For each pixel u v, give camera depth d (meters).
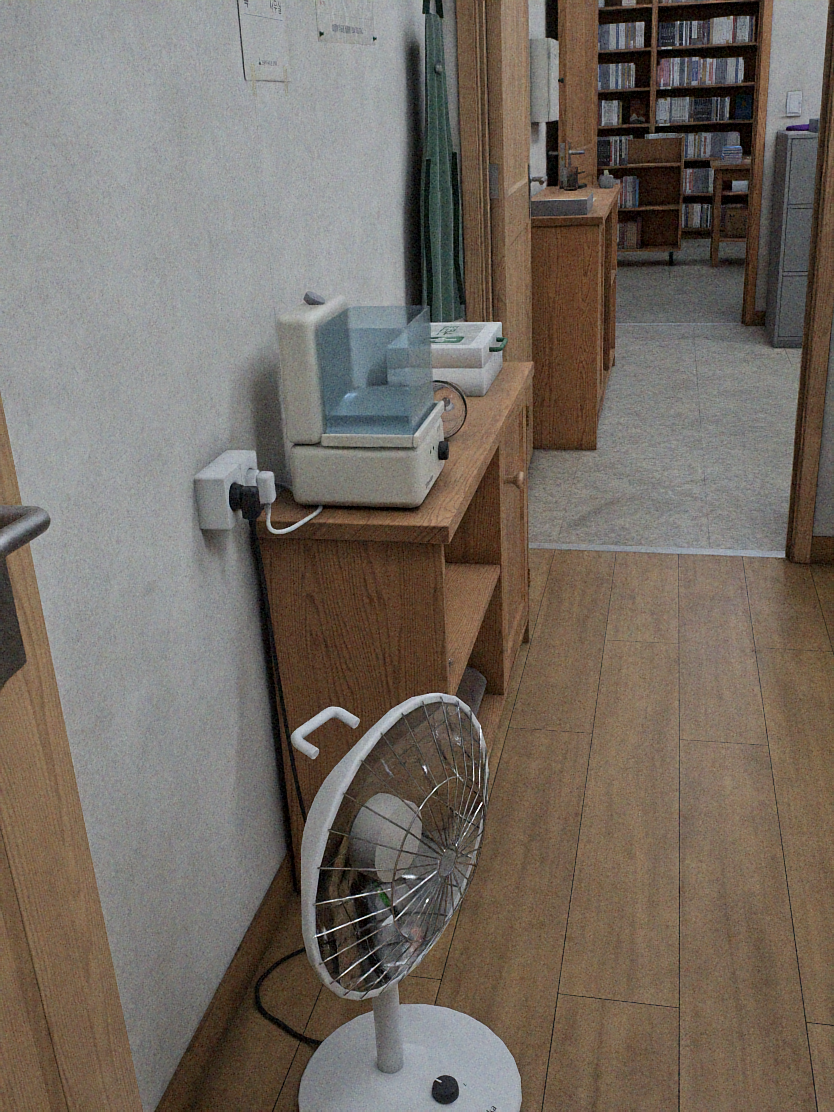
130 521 1.290
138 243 1.281
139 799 1.339
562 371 4.122
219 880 1.600
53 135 1.095
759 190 5.971
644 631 2.781
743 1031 1.584
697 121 9.611
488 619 2.279
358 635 1.686
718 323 6.350
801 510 3.065
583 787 2.168
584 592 3.016
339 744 1.771
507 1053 1.542
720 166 8.056
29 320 1.068
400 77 2.469
